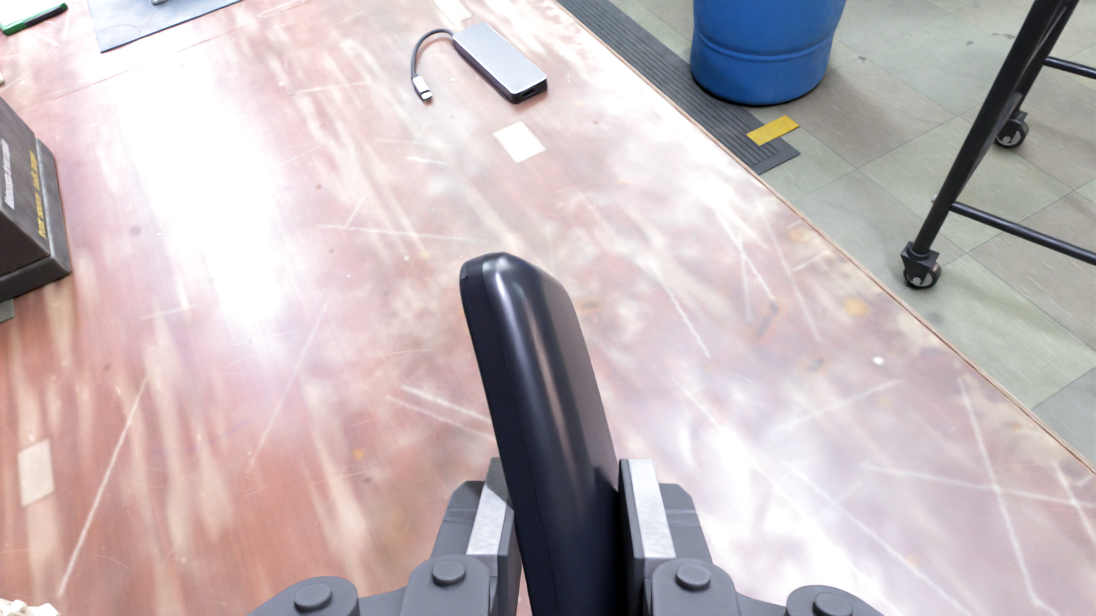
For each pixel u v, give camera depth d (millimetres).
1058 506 338
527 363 121
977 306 1276
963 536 335
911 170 1491
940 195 1142
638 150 520
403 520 371
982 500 343
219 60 658
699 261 451
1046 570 322
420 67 614
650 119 539
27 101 654
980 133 1023
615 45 1872
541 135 542
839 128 1591
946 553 331
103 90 650
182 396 435
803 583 330
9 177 486
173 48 680
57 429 431
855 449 366
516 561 125
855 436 370
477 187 516
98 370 454
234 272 493
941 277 1322
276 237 509
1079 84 1587
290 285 479
